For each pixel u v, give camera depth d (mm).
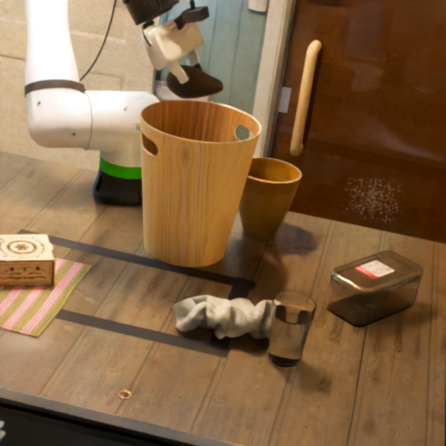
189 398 1712
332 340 1946
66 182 2453
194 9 1974
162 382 1744
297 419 1699
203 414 1677
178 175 2026
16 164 2512
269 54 3871
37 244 2021
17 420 2202
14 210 2276
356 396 1784
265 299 2057
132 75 3719
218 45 3915
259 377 1798
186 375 1773
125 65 3709
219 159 2008
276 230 2315
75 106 2260
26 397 1669
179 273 2109
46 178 2459
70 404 1656
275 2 3788
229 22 3870
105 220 2291
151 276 2082
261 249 2262
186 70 2021
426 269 2280
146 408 1671
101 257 2128
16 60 3796
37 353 1774
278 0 3782
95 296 1979
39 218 2256
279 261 2220
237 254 2224
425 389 1833
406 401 1790
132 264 2118
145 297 2001
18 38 3747
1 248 1986
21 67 3799
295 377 1813
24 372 1718
